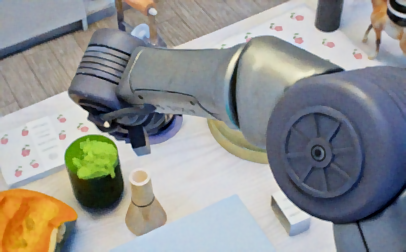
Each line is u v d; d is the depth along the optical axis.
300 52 0.393
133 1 0.899
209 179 1.019
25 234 0.925
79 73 0.501
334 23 1.231
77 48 2.470
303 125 0.352
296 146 0.358
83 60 0.503
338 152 0.338
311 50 1.217
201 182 1.016
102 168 0.908
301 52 0.393
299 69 0.375
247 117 0.394
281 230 0.954
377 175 0.328
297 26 1.265
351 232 0.359
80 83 0.492
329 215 0.352
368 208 0.336
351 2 1.312
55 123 1.089
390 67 0.385
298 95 0.353
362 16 1.282
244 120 0.397
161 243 0.870
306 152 0.351
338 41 1.233
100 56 0.494
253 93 0.388
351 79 0.340
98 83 0.486
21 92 2.317
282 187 0.371
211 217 0.896
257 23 1.274
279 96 0.377
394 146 0.323
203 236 0.876
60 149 1.048
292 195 0.367
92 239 0.950
